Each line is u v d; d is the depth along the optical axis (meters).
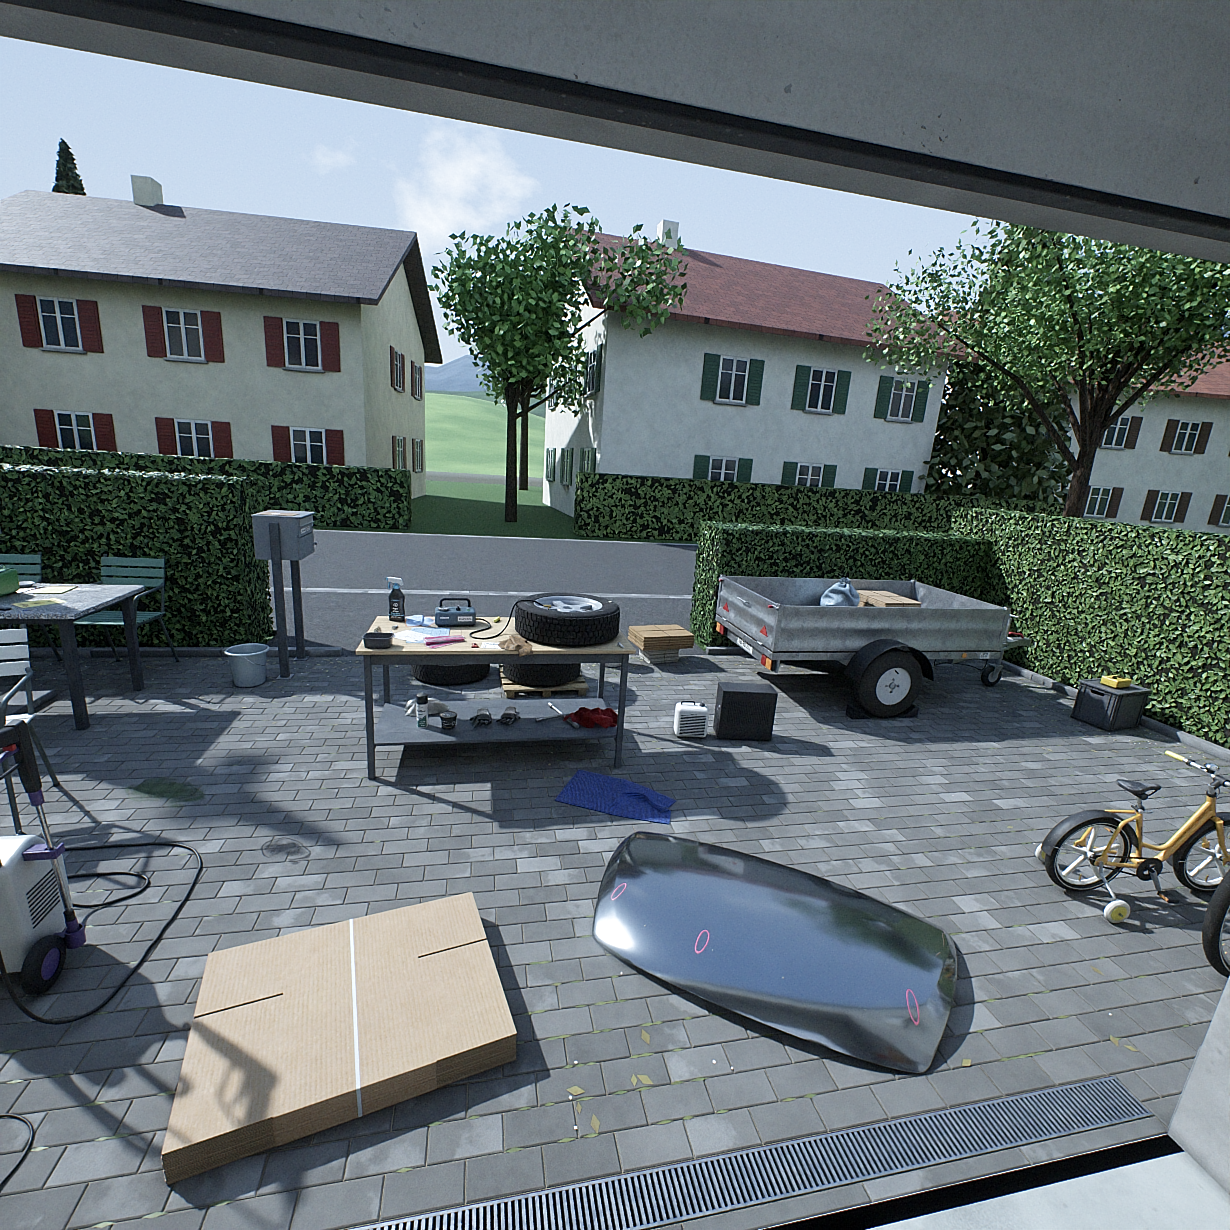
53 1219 1.396
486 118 0.756
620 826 3.059
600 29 0.567
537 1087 1.768
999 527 6.380
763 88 0.609
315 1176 1.513
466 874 2.635
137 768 3.284
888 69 0.629
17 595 3.735
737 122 0.616
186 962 2.101
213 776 3.257
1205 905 2.764
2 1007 1.893
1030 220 0.938
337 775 3.350
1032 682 5.802
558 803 3.225
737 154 0.802
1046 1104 1.823
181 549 4.844
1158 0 0.669
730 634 5.374
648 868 2.570
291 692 4.408
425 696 3.509
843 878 2.778
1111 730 4.726
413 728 3.531
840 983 2.044
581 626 3.367
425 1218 1.446
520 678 4.647
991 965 2.329
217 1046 1.714
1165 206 0.739
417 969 2.013
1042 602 5.889
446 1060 1.732
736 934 2.199
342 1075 1.659
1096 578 5.379
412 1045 1.756
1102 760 4.197
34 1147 1.533
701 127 0.619
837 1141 1.675
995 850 3.071
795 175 0.848
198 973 2.061
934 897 2.692
